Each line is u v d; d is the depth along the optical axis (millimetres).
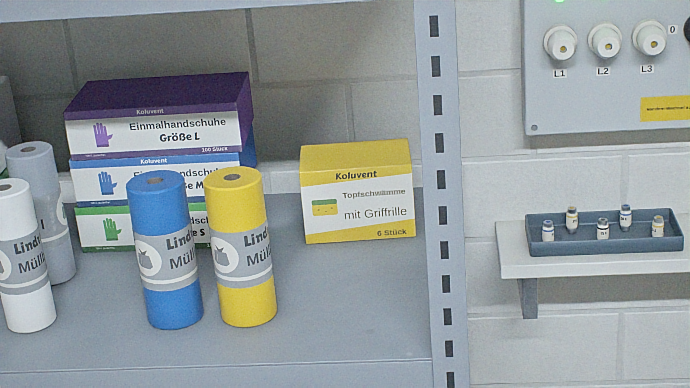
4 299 1294
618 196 1604
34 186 1353
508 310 1691
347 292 1335
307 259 1419
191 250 1267
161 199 1221
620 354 1711
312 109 1580
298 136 1598
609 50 1414
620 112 1490
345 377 1206
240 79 1463
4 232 1252
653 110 1486
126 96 1437
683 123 1491
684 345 1696
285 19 1529
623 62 1462
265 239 1253
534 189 1608
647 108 1485
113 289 1387
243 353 1230
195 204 1442
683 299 1665
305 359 1209
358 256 1416
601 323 1690
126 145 1415
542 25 1449
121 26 1548
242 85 1441
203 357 1229
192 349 1246
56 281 1406
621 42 1416
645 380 1727
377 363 1197
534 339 1708
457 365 1188
